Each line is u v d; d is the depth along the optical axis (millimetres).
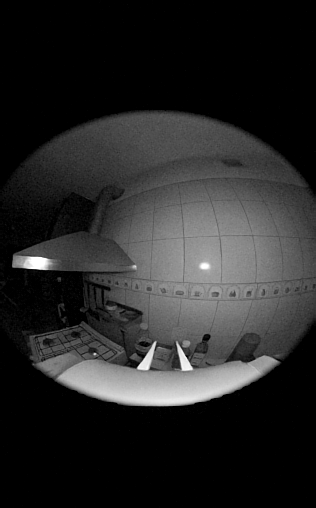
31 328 425
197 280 376
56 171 378
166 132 203
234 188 321
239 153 232
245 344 145
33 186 389
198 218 404
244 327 236
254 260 279
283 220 199
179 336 350
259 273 262
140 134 223
